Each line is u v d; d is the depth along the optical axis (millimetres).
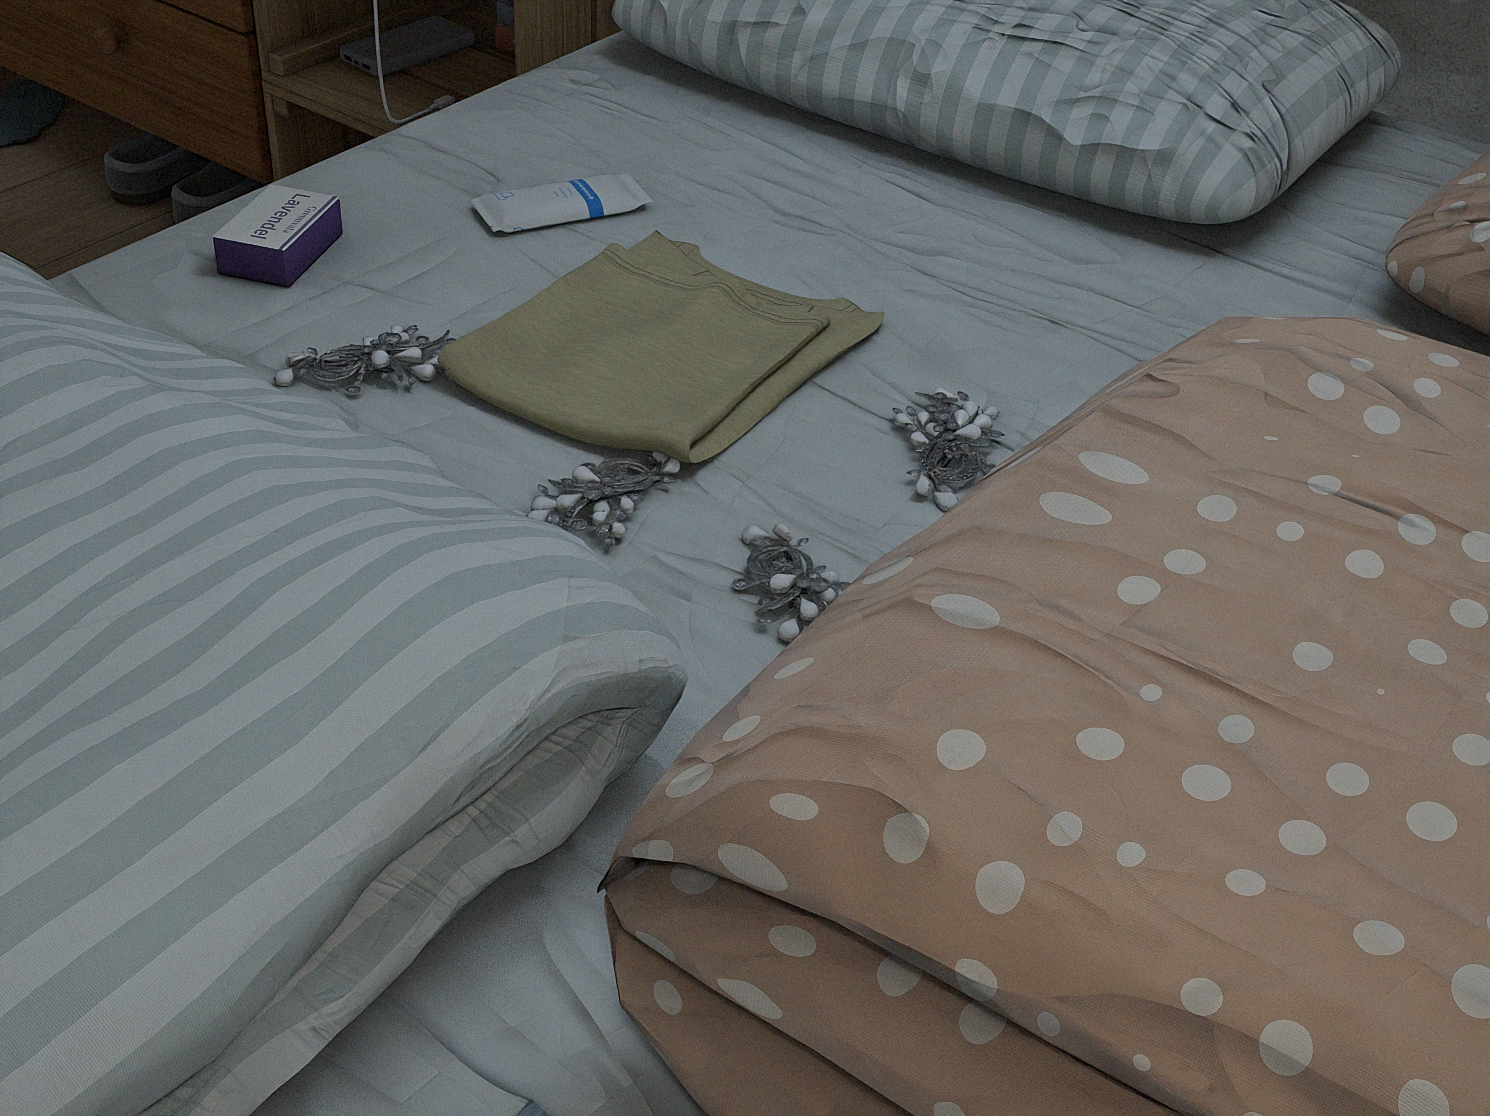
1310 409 750
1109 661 622
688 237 1330
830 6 1443
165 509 828
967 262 1320
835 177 1418
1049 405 1174
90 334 990
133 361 978
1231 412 746
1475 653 634
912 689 617
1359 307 1294
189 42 2088
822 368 1197
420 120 1481
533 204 1329
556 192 1345
